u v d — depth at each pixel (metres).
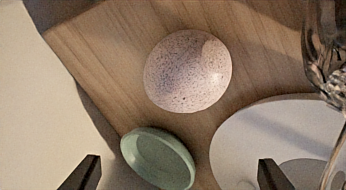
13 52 0.330
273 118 0.255
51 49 0.360
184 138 0.349
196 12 0.248
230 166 0.314
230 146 0.296
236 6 0.231
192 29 0.237
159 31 0.275
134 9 0.273
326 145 0.249
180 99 0.225
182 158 0.334
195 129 0.332
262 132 0.269
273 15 0.223
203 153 0.350
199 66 0.214
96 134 0.385
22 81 0.332
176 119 0.335
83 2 0.401
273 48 0.238
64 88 0.364
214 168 0.327
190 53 0.216
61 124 0.355
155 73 0.228
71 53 0.346
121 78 0.335
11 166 0.312
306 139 0.254
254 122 0.266
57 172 0.344
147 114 0.352
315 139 0.250
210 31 0.253
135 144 0.382
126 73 0.326
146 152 0.383
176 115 0.332
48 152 0.340
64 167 0.350
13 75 0.326
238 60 0.258
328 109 0.230
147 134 0.337
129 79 0.330
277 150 0.274
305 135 0.252
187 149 0.344
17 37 0.335
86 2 0.404
